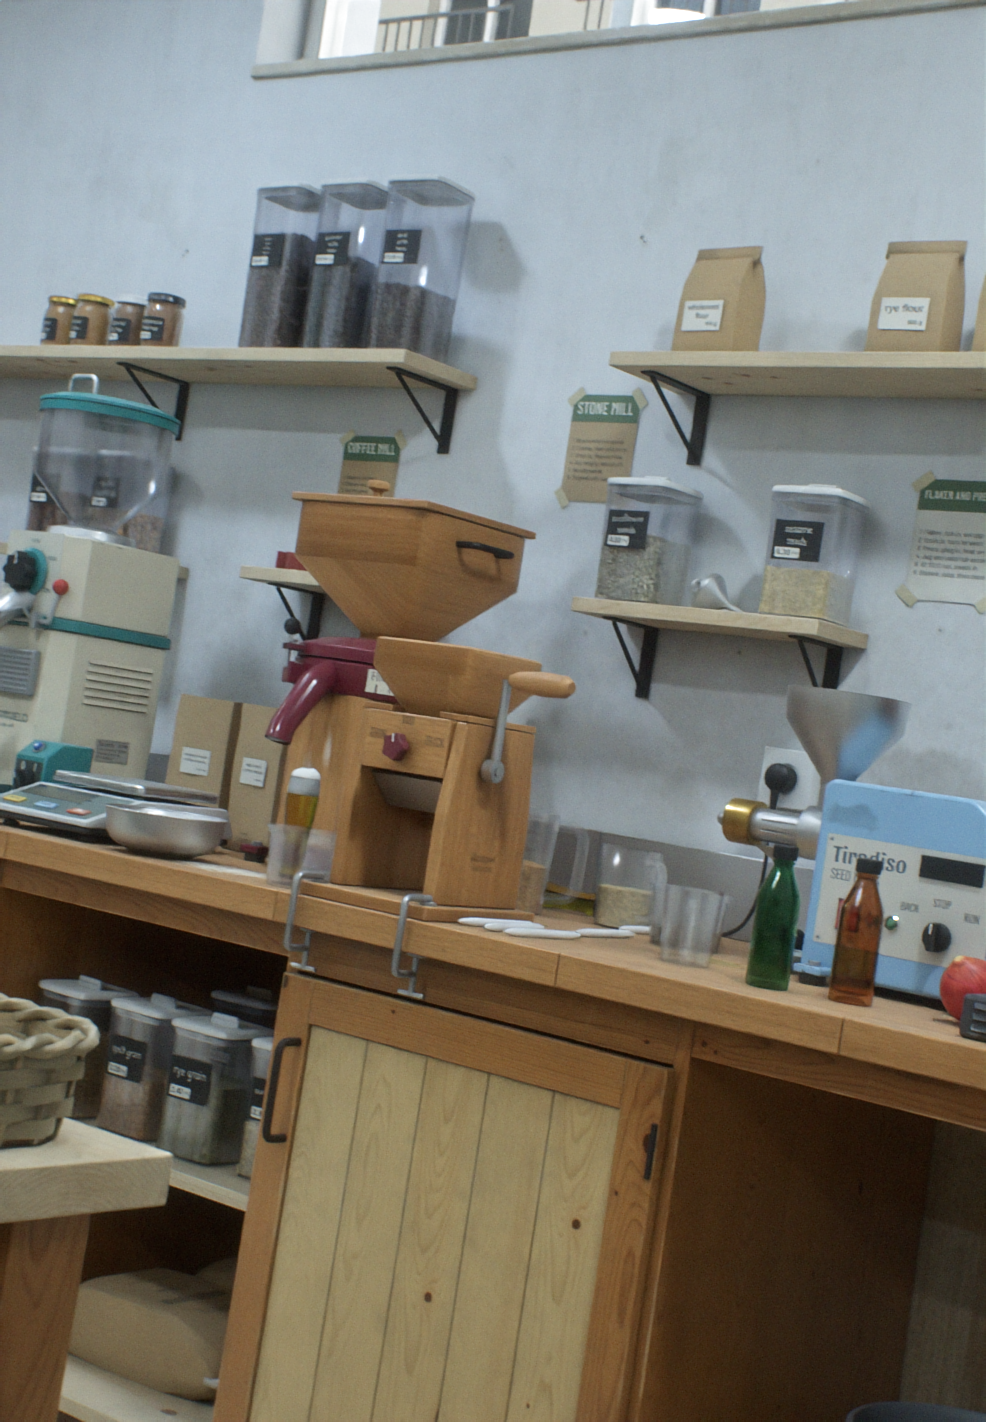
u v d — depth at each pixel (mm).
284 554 3620
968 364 2790
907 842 2511
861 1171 2725
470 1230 2511
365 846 2742
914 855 2503
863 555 3063
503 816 2709
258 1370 2681
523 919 2735
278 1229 2690
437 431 3576
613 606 3132
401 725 2686
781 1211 2573
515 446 3471
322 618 3683
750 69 3283
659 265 3341
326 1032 2681
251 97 3941
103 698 3463
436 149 3652
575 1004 2476
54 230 4235
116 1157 1293
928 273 2912
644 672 3259
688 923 3149
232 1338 2705
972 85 3051
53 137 4269
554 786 3343
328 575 3131
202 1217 3506
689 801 3190
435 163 3650
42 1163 1248
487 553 3124
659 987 2358
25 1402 1294
